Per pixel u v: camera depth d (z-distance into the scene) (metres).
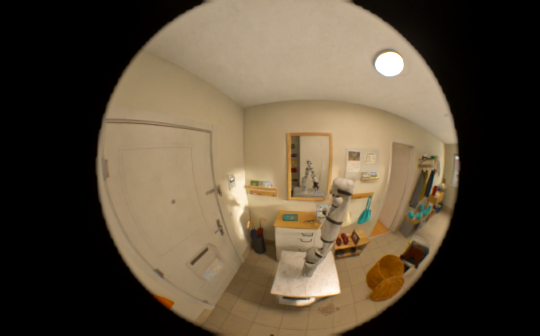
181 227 0.402
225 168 1.000
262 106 1.219
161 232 0.231
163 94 0.229
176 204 0.414
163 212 0.298
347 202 0.342
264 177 1.346
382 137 0.874
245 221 1.348
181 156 0.487
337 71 0.479
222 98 0.818
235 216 1.118
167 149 0.370
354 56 0.255
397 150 1.105
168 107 0.306
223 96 0.824
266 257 1.207
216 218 0.792
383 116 0.809
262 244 1.291
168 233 0.280
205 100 0.612
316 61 0.428
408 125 0.625
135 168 0.148
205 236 0.598
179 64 0.204
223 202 0.917
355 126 0.977
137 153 0.158
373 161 0.956
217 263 0.560
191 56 0.203
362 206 1.069
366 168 0.998
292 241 0.991
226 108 0.918
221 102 0.819
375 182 0.984
